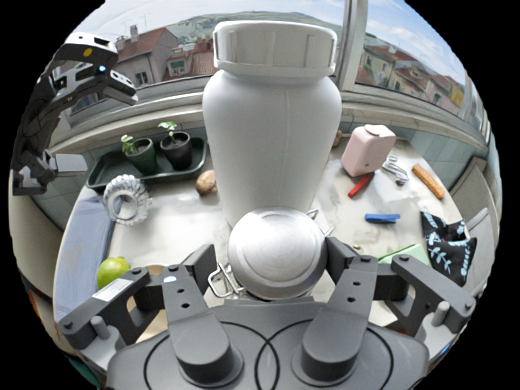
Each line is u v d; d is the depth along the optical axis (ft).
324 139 0.479
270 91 0.390
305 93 0.395
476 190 1.934
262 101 0.392
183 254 0.888
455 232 0.830
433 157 1.954
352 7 0.787
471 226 1.299
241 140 0.460
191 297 0.166
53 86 0.173
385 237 0.933
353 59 1.132
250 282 0.318
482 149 1.810
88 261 0.783
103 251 0.830
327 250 0.359
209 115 0.478
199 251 0.350
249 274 0.324
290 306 0.172
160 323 0.651
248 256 0.344
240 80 0.413
